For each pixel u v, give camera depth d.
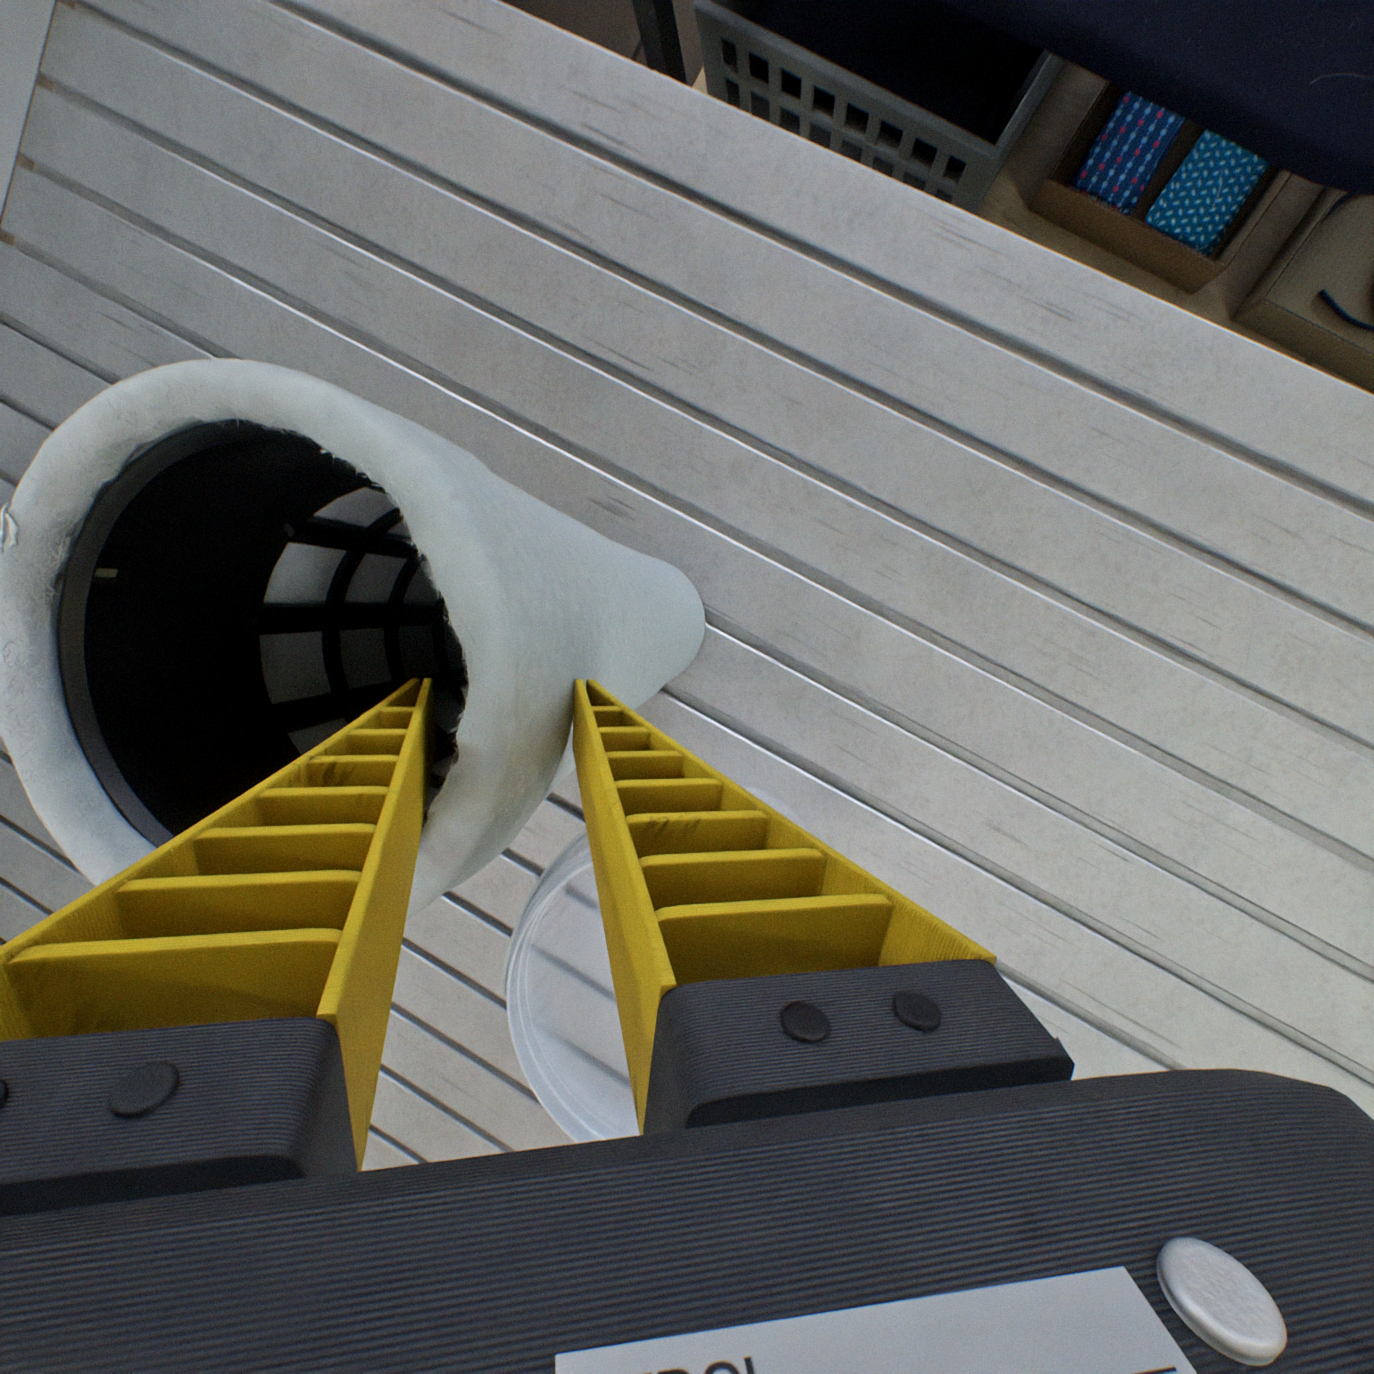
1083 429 0.437
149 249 0.544
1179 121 0.833
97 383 0.569
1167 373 0.424
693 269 0.468
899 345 0.450
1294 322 0.827
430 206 0.497
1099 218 0.852
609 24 1.230
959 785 0.481
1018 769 0.472
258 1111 0.051
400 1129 0.613
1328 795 0.438
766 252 0.458
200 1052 0.055
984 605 0.462
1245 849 0.452
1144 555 0.440
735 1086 0.057
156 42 0.532
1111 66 0.478
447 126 0.487
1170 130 0.836
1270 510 0.423
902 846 0.494
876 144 0.854
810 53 0.783
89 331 0.564
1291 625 0.430
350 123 0.500
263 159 0.516
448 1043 0.596
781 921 0.079
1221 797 0.451
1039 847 0.476
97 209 0.548
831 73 0.782
